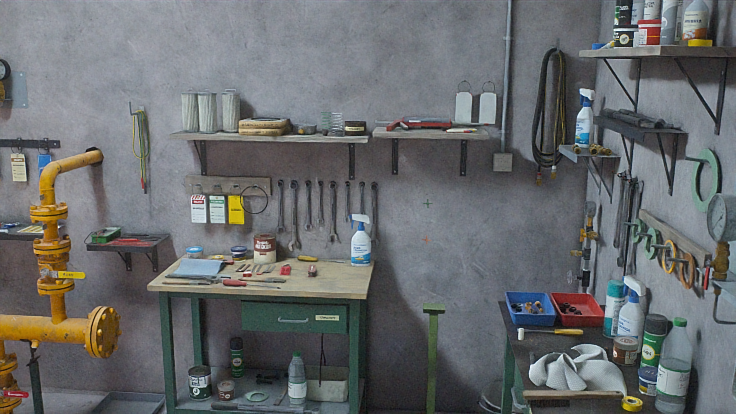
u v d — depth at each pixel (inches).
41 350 138.43
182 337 135.26
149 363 137.10
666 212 82.46
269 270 121.15
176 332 135.12
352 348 113.85
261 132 116.94
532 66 118.71
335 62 121.19
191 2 120.82
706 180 71.01
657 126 80.92
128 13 122.10
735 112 64.66
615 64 106.06
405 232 127.01
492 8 117.12
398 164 124.32
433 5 117.77
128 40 123.16
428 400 123.82
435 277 128.47
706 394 69.32
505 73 118.66
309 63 121.58
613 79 107.01
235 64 122.63
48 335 115.72
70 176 129.71
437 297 129.30
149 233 130.81
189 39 122.28
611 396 73.93
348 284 114.45
